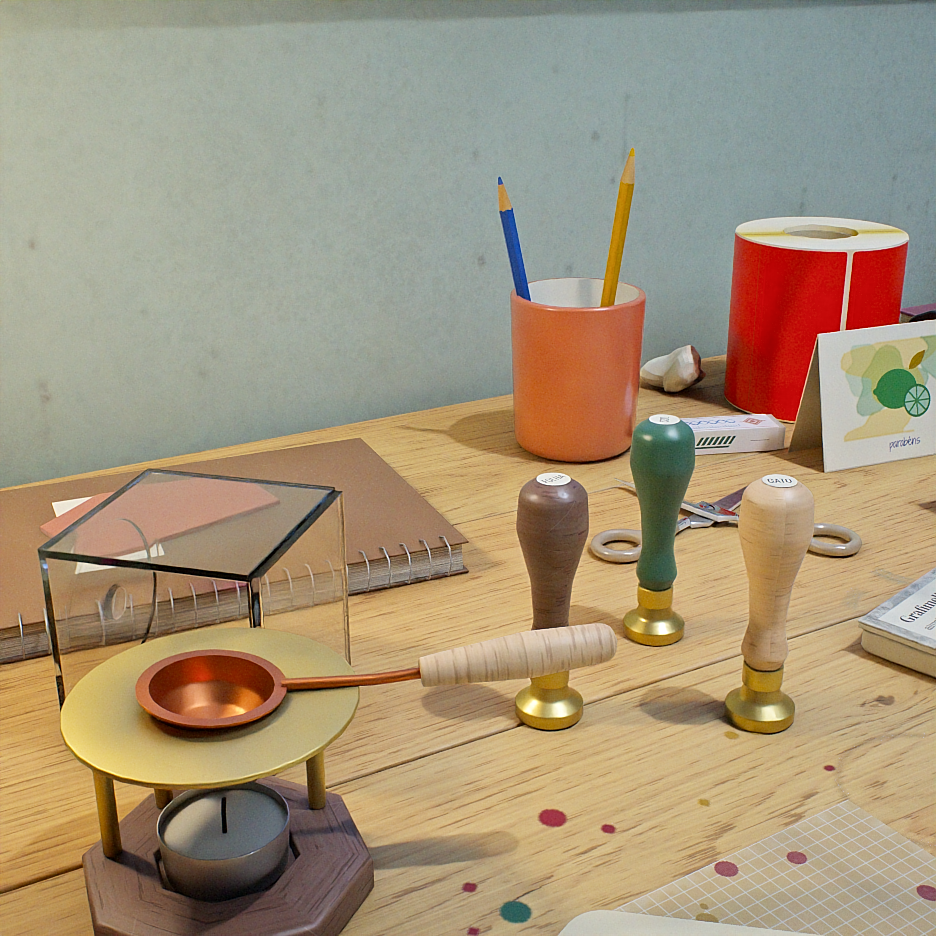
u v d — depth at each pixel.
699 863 0.395
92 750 0.336
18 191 0.654
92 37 0.648
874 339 0.693
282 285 0.741
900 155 0.949
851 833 0.406
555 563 0.441
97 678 0.370
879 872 0.389
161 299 0.709
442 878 0.389
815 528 0.614
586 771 0.440
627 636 0.525
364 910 0.377
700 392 0.824
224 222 0.712
